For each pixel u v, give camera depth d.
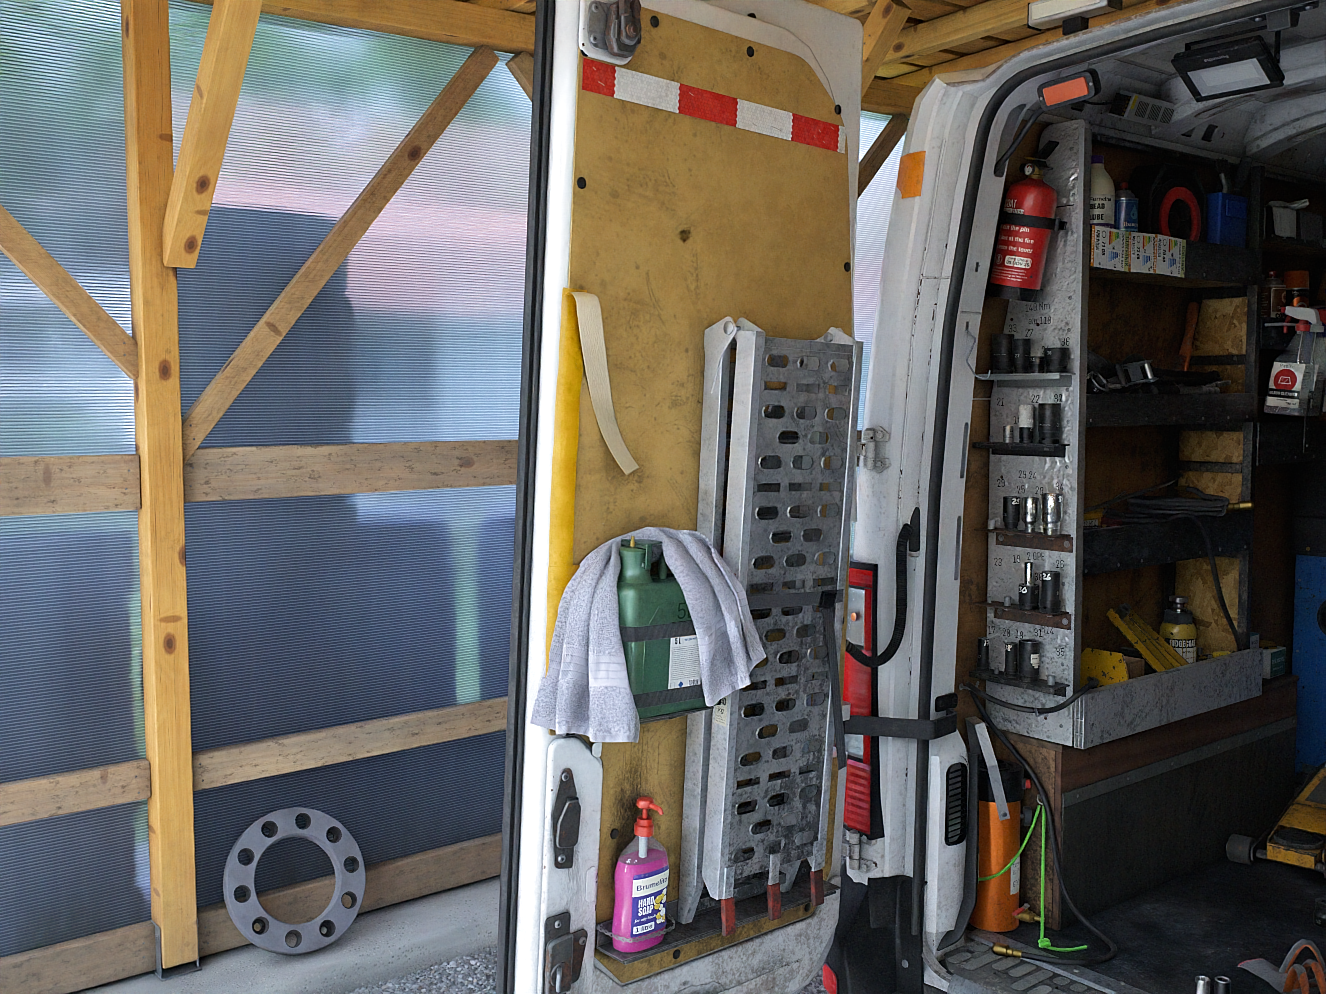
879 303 2.700
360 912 4.093
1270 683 3.470
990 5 4.635
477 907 4.174
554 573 2.104
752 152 2.317
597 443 2.142
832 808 2.641
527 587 2.137
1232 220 3.204
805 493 2.321
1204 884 3.172
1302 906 3.034
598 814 2.206
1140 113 2.954
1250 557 3.319
